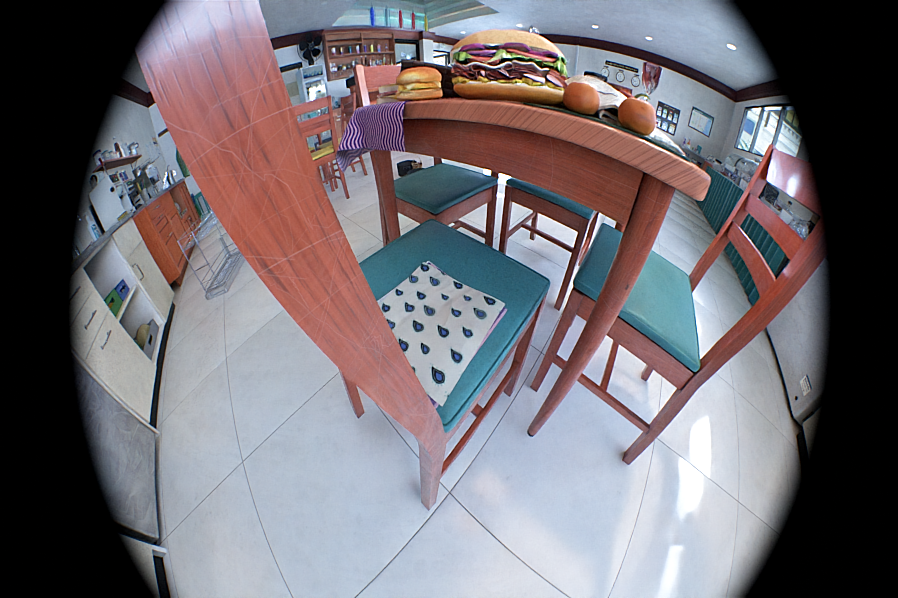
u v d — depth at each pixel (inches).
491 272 19.62
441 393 12.54
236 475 20.96
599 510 19.65
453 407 12.21
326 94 149.55
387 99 18.61
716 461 17.95
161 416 22.61
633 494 19.74
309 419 28.28
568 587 14.79
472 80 11.67
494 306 16.59
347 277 3.29
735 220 12.10
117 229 17.83
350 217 69.93
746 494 12.02
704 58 60.66
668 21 53.56
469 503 22.27
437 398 12.39
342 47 145.72
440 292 18.00
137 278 25.33
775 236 6.19
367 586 15.85
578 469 23.40
